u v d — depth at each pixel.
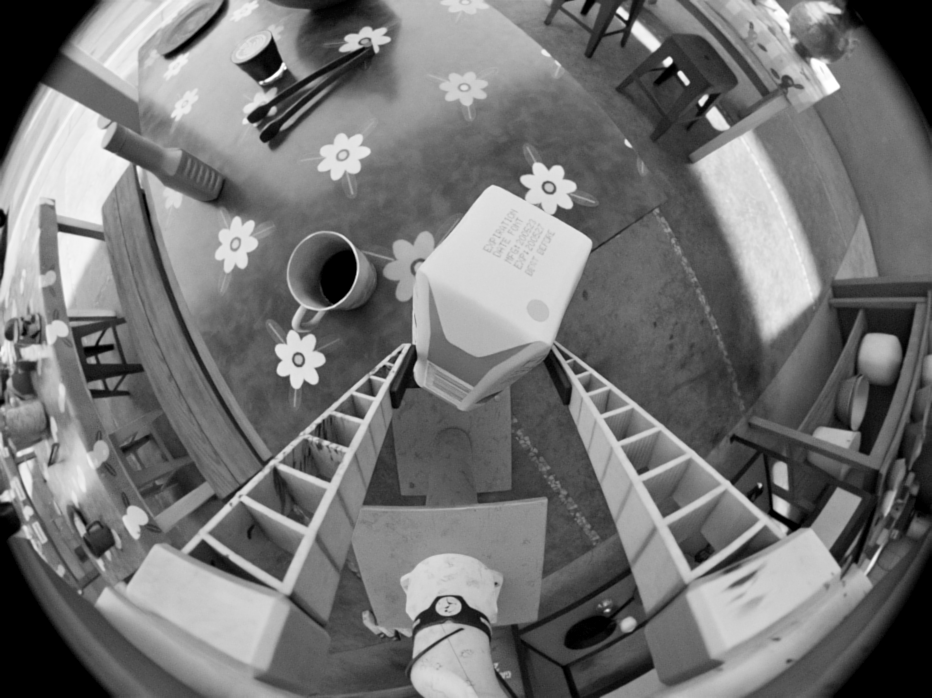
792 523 0.881
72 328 0.609
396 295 0.363
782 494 1.082
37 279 0.285
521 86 0.350
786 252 1.181
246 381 0.359
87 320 0.788
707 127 1.104
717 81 0.656
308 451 0.057
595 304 1.131
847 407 0.835
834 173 1.186
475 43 0.340
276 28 0.310
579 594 1.240
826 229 1.201
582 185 0.366
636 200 0.371
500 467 1.141
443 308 0.069
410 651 1.223
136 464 1.057
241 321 0.353
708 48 0.643
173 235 0.334
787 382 1.237
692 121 1.044
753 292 1.177
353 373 0.367
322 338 0.362
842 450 0.623
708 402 1.197
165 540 0.439
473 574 0.419
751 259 1.165
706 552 1.022
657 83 1.069
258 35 0.244
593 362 1.146
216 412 0.649
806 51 0.325
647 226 1.122
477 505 0.450
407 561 0.446
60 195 0.829
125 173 0.558
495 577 0.447
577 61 1.048
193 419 0.645
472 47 0.341
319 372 0.364
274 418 0.365
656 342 1.157
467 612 0.333
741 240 1.154
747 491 1.036
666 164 1.107
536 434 1.153
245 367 0.357
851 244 1.236
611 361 1.150
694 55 0.644
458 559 0.438
